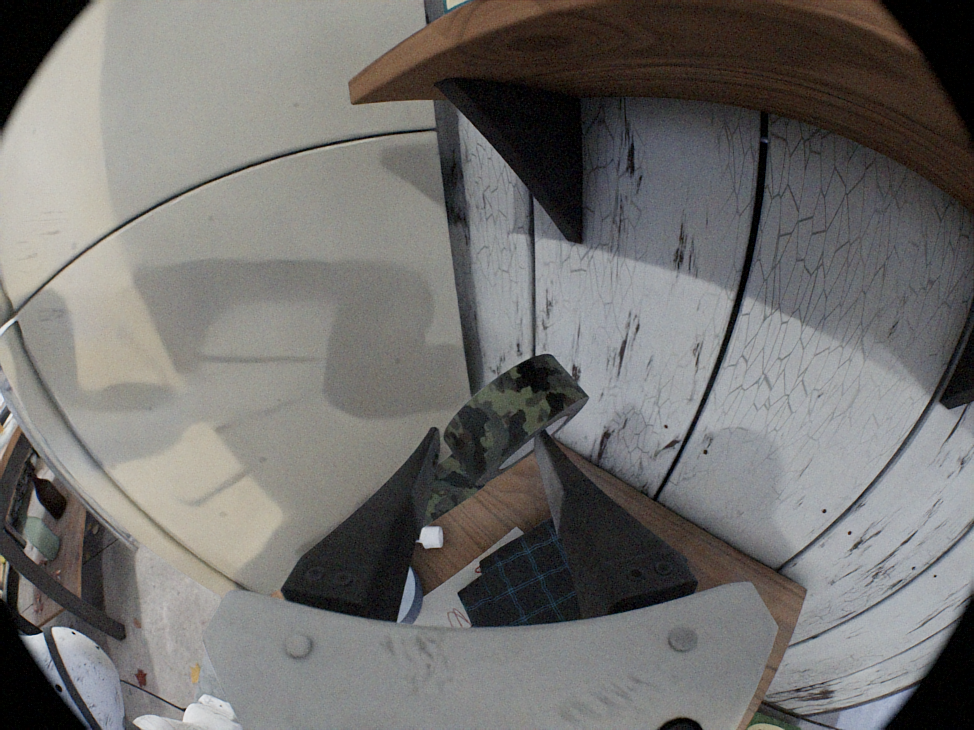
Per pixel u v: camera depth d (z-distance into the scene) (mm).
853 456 170
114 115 86
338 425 427
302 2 149
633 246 292
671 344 309
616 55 108
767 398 242
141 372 210
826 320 169
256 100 191
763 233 189
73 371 140
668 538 357
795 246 170
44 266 83
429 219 400
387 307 413
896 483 122
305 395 374
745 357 249
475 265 491
